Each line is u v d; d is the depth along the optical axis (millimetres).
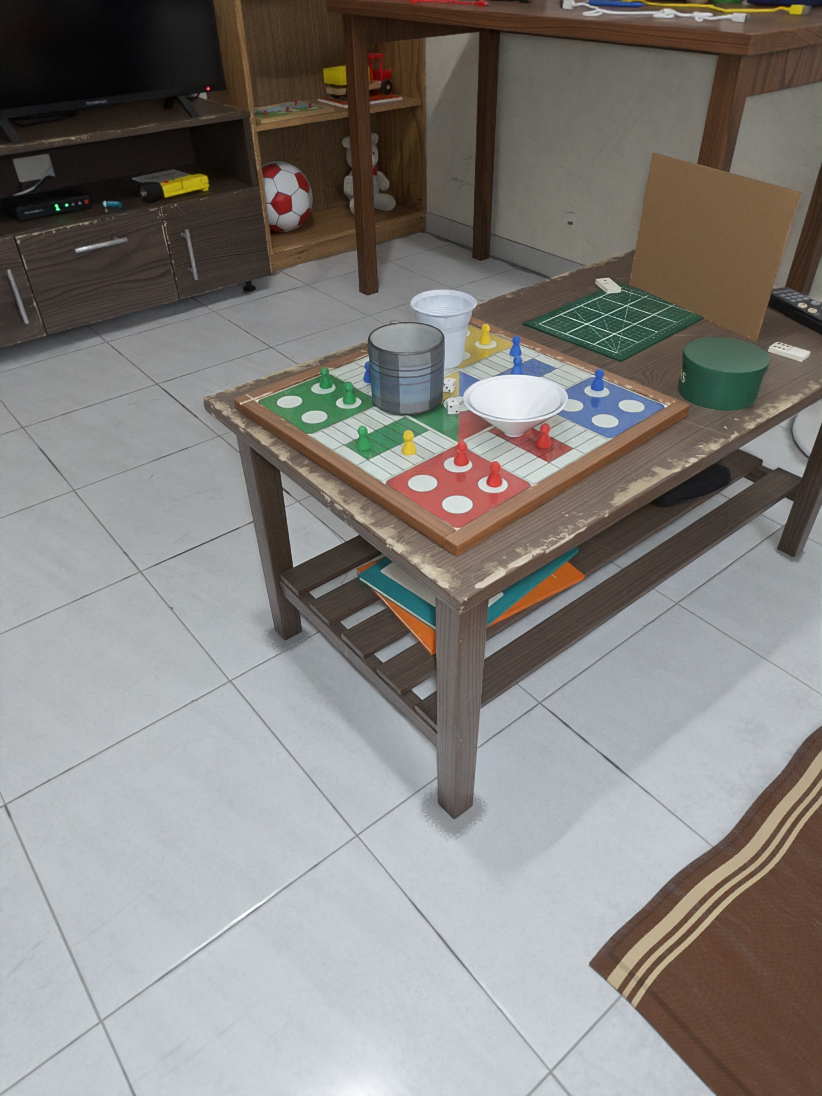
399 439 873
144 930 872
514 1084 752
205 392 1882
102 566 1372
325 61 2566
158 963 844
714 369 910
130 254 2067
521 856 936
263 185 2362
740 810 981
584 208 2266
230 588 1322
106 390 1897
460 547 723
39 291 1967
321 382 963
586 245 2315
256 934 867
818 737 1054
